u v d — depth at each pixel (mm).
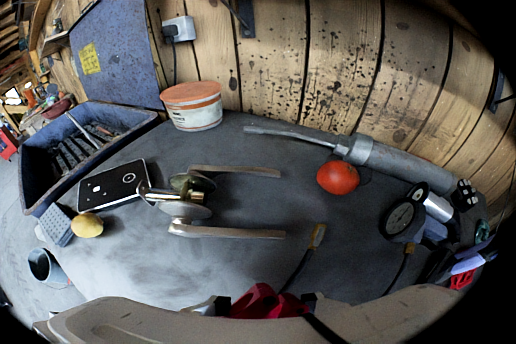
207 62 411
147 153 356
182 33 328
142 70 416
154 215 240
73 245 187
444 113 170
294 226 210
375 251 154
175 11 299
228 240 204
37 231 227
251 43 313
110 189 260
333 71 276
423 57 132
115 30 337
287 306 72
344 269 147
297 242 191
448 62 94
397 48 158
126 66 437
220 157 328
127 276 159
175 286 153
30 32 598
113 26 327
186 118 367
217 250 194
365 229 185
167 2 275
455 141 177
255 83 397
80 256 173
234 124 412
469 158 156
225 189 271
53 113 747
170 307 126
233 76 413
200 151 346
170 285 153
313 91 336
